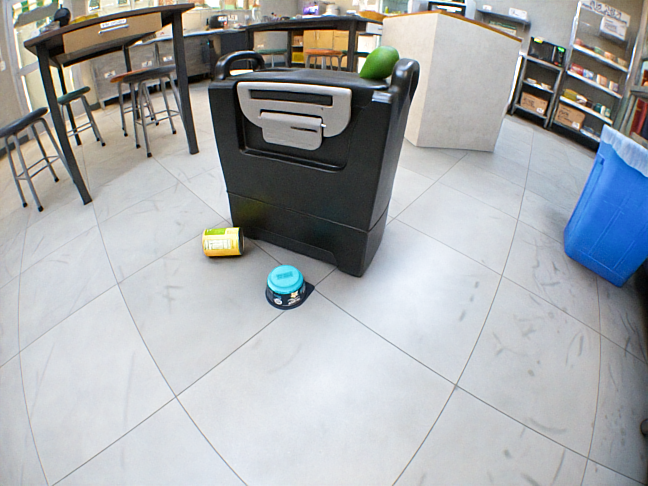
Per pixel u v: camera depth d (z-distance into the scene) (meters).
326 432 0.392
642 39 1.235
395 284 0.669
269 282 0.587
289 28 2.628
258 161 0.578
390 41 1.508
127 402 0.370
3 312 0.412
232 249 0.674
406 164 1.244
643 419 0.279
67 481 0.197
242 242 0.730
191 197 0.935
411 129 1.469
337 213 0.582
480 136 1.474
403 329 0.567
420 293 0.648
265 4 4.141
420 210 0.939
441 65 1.153
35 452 0.202
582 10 1.760
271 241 0.744
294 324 0.566
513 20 2.520
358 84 0.422
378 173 0.484
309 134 0.498
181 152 1.280
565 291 0.649
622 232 0.581
